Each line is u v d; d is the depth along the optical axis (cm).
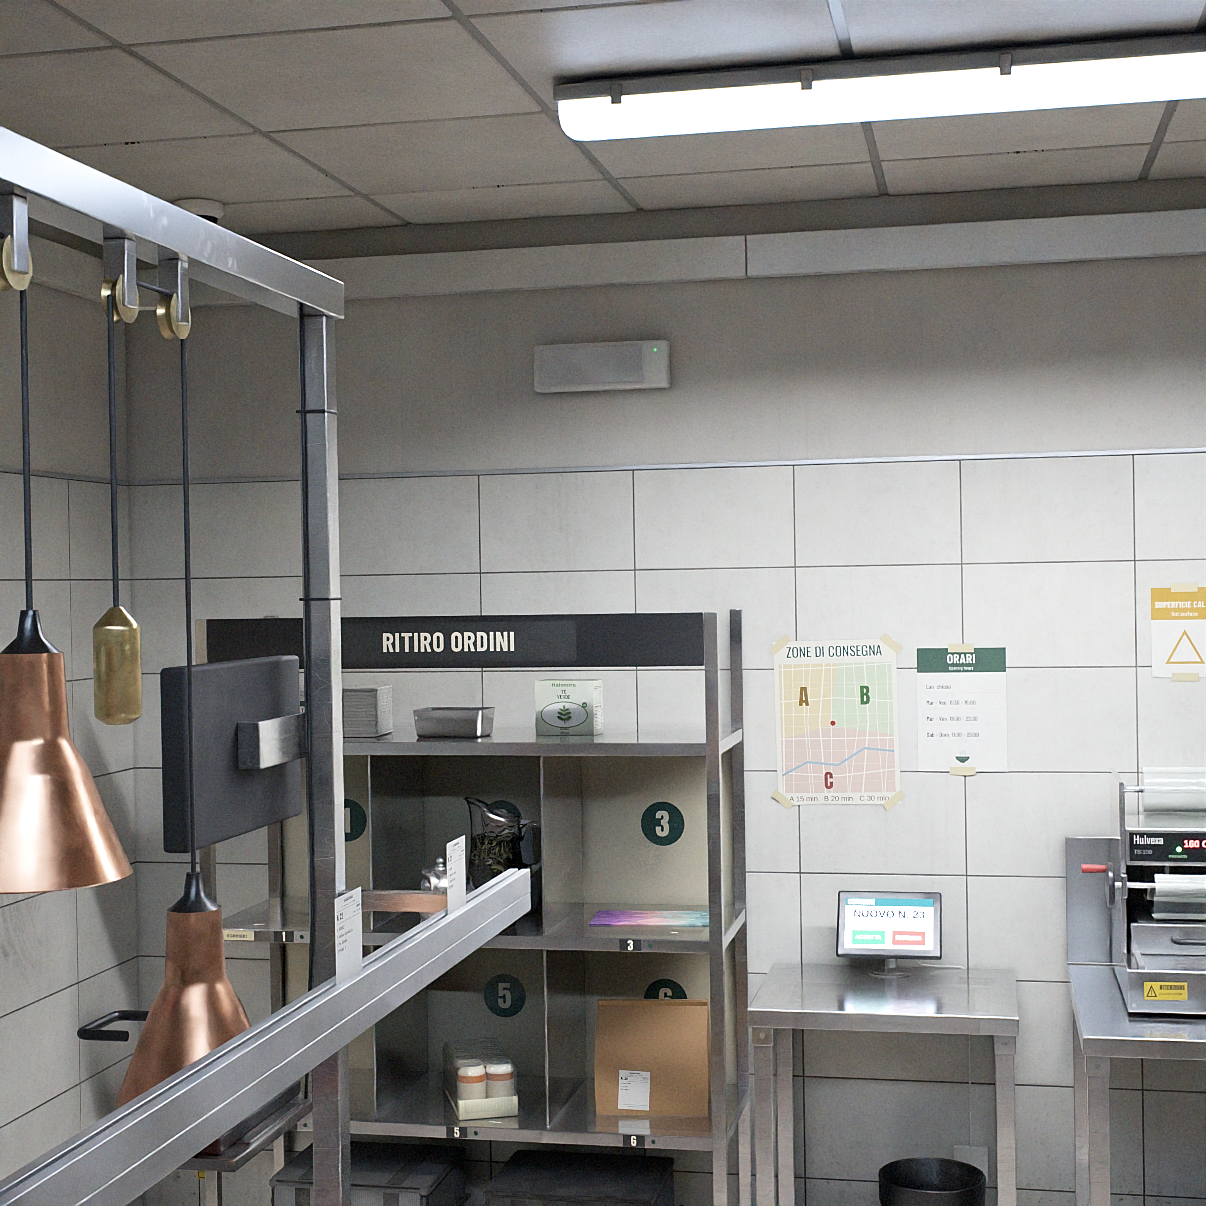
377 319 458.4
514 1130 406.3
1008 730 426.6
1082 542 422.5
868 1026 385.5
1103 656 421.8
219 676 219.5
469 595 453.8
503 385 451.7
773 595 437.9
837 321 434.2
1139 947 383.3
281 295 221.2
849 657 434.0
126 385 473.0
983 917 428.3
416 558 456.6
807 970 428.5
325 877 238.1
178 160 383.6
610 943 401.2
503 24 294.7
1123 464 420.4
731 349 439.6
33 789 161.4
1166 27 302.3
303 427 237.4
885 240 426.7
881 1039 433.6
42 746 163.5
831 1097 436.3
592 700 419.4
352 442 460.2
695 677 442.1
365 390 459.3
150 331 471.4
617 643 400.0
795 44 308.3
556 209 440.1
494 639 405.9
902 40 307.2
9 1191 112.0
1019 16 295.1
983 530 427.2
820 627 435.5
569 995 429.8
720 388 440.3
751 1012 390.7
